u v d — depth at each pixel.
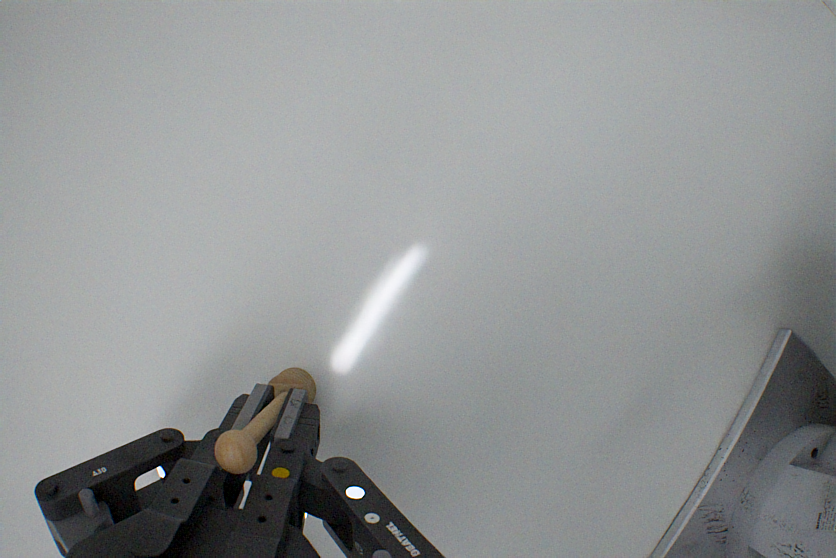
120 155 0.208
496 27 0.250
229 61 0.221
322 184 0.232
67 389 0.200
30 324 0.195
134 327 0.211
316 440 0.180
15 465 0.188
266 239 0.226
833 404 0.283
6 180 0.190
